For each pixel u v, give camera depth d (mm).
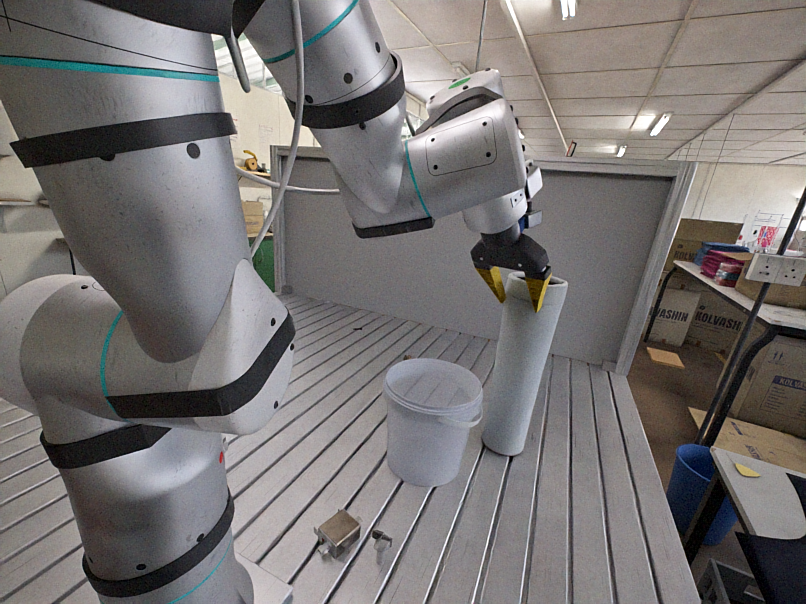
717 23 3055
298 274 1747
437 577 528
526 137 9004
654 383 3057
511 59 4207
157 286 214
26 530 531
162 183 191
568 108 6053
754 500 832
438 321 1497
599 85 4813
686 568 563
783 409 2466
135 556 309
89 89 160
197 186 204
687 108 5473
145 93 171
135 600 325
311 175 1564
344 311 1595
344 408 893
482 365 1193
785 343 2376
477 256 629
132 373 246
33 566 485
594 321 1244
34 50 150
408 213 416
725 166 10062
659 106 5497
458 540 575
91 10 149
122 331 250
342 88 297
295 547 541
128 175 181
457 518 628
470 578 519
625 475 751
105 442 277
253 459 704
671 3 2828
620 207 1123
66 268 2511
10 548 504
